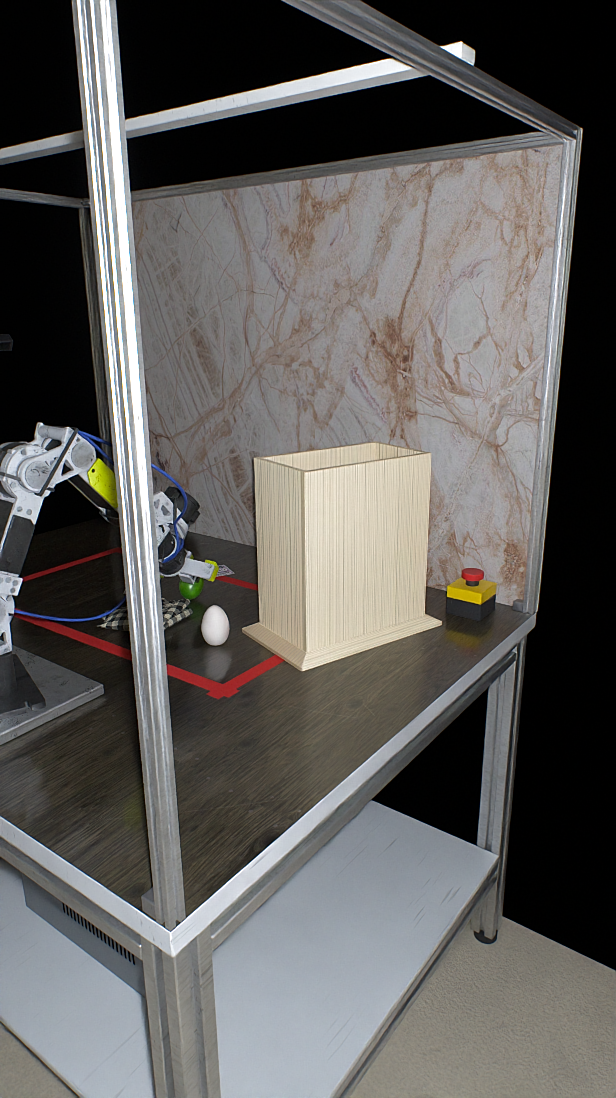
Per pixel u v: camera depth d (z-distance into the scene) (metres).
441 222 1.286
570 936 1.543
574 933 1.536
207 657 1.196
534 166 1.173
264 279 1.542
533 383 1.261
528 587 1.342
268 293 1.545
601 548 1.299
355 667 1.158
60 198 1.732
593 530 1.299
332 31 1.352
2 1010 1.163
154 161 1.681
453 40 1.231
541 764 1.480
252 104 0.977
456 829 1.651
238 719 1.014
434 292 1.326
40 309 2.061
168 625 1.302
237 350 1.634
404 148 1.327
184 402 1.773
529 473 1.306
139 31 1.613
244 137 1.522
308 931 1.305
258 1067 1.072
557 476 1.313
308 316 1.500
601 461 1.261
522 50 1.173
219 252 1.594
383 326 1.404
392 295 1.377
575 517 1.313
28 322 2.108
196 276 1.650
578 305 1.220
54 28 1.760
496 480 1.346
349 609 1.201
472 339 1.306
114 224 0.489
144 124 1.091
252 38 1.453
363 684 1.105
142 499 0.556
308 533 1.113
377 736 0.971
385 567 1.224
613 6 1.086
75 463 1.053
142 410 0.535
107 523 1.957
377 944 1.278
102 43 0.459
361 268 1.401
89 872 0.740
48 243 1.970
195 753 0.937
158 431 1.854
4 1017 1.151
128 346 0.521
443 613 1.360
